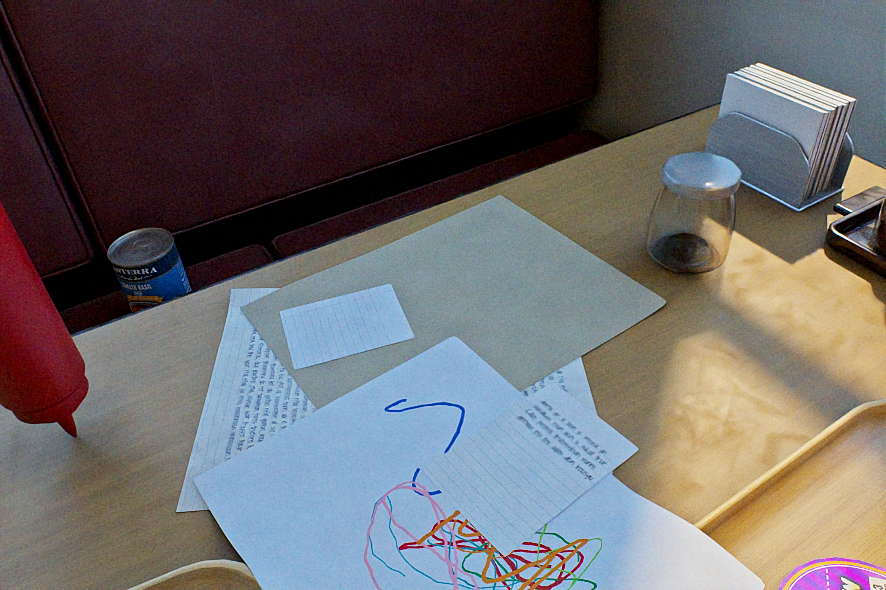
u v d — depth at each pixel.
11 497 0.472
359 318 0.587
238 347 0.570
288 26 1.020
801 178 0.655
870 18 0.889
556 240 0.657
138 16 0.921
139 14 0.921
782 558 0.406
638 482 0.455
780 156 0.665
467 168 1.395
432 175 1.361
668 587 0.380
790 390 0.506
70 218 1.004
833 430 0.456
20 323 0.418
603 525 0.427
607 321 0.570
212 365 0.557
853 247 0.605
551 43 1.254
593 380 0.524
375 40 1.094
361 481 0.465
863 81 0.926
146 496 0.467
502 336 0.562
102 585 0.421
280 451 0.488
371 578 0.412
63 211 0.993
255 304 0.606
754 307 0.574
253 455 0.487
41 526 0.454
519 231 0.671
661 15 1.186
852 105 0.636
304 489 0.463
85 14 0.891
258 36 1.006
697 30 1.132
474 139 1.365
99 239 1.037
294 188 1.146
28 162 0.941
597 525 0.428
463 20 1.149
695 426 0.487
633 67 1.288
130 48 0.932
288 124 1.090
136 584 0.420
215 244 1.208
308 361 0.552
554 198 0.712
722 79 1.124
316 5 1.024
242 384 0.539
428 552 0.425
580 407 0.503
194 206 1.077
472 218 0.692
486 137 1.378
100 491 0.472
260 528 0.437
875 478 0.443
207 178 1.064
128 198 1.025
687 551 0.396
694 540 0.402
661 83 1.242
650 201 0.699
